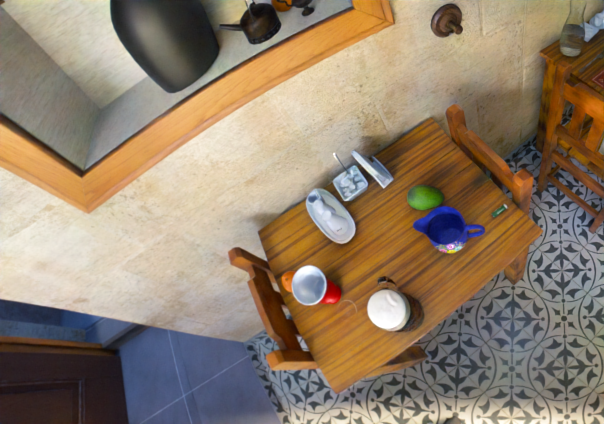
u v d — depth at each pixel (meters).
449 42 0.934
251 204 0.637
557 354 1.050
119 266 0.312
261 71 0.518
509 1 1.033
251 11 0.505
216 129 0.491
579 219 1.533
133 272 0.347
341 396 0.786
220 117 0.474
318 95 0.679
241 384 0.630
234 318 0.699
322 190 0.774
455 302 0.627
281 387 0.730
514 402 0.885
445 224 0.754
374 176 0.760
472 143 0.885
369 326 0.553
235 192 0.583
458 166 0.902
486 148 0.852
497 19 1.038
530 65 1.363
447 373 0.957
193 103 0.414
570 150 1.326
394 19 0.744
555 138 1.287
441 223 0.745
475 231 0.764
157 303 0.415
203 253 0.538
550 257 1.385
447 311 0.609
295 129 0.668
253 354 0.774
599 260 1.376
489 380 0.952
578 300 1.233
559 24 1.355
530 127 1.727
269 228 0.676
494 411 0.849
